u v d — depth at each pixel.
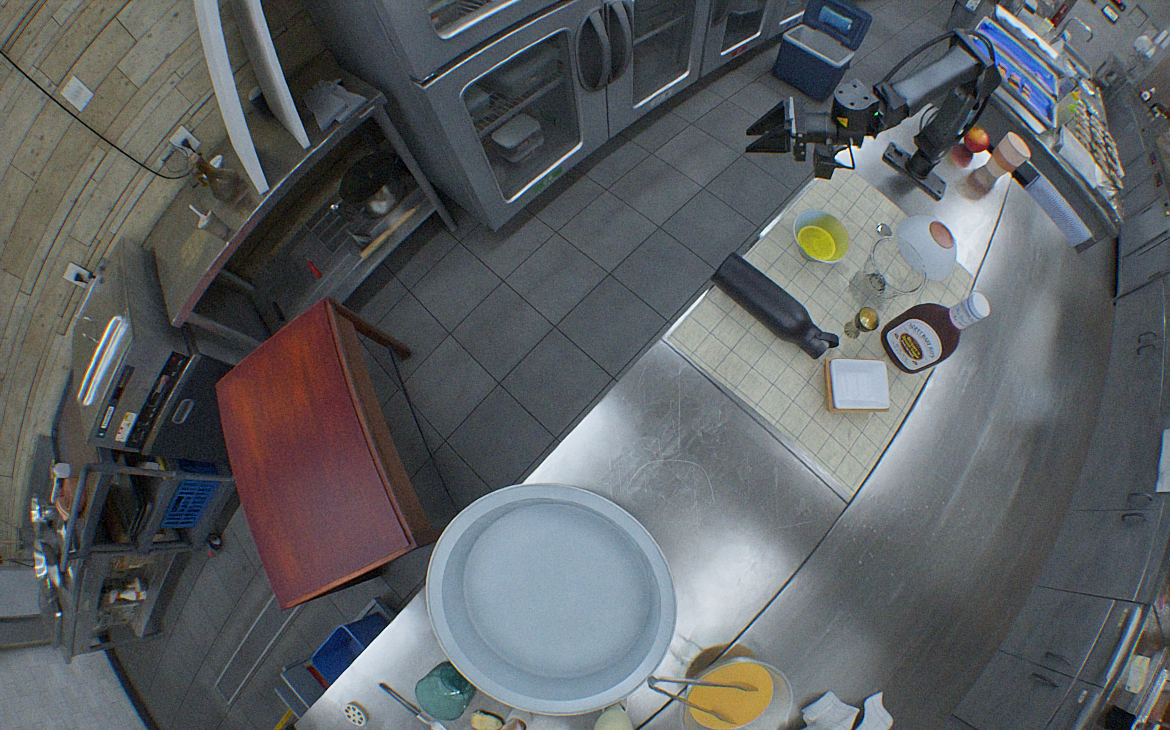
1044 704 0.704
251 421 0.931
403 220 1.432
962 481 0.660
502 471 1.460
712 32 1.439
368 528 0.874
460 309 1.597
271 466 0.904
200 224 0.723
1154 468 0.810
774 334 0.696
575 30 0.984
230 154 0.892
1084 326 0.735
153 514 0.928
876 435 0.683
